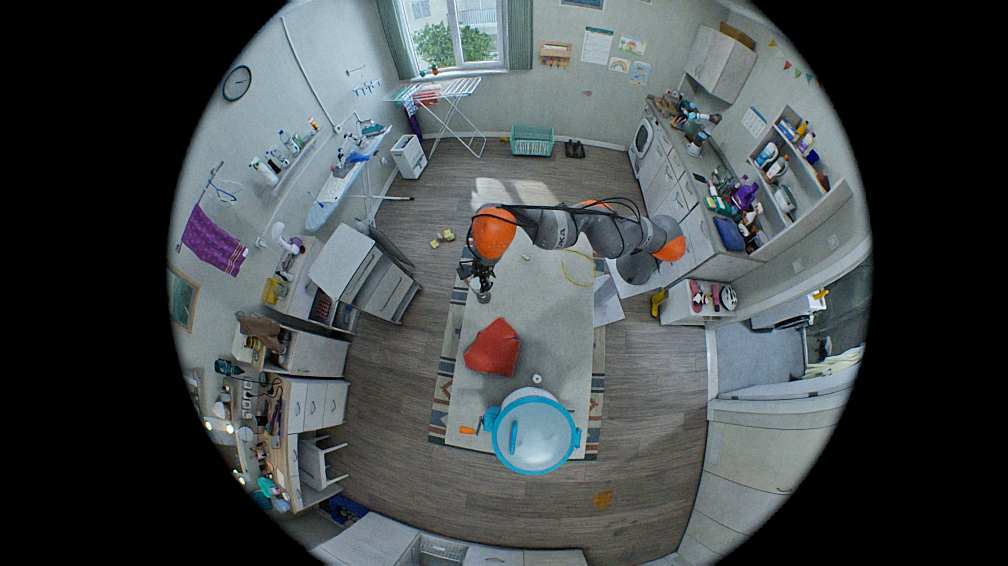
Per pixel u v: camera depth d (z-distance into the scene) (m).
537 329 0.972
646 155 2.282
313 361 1.254
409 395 1.606
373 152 1.598
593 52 1.705
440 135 2.741
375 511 1.066
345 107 1.502
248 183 0.777
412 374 1.684
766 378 1.490
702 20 0.916
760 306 1.151
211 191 0.471
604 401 1.594
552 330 0.969
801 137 0.608
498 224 0.577
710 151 1.639
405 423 1.500
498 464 1.387
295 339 1.112
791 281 0.874
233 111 0.419
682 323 1.795
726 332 1.773
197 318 0.403
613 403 1.583
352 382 1.613
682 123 1.713
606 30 1.434
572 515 1.158
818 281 0.623
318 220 1.264
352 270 1.135
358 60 1.371
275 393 0.862
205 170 0.368
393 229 2.302
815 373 0.970
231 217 0.689
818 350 1.431
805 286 0.736
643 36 1.381
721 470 0.977
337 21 0.834
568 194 2.482
